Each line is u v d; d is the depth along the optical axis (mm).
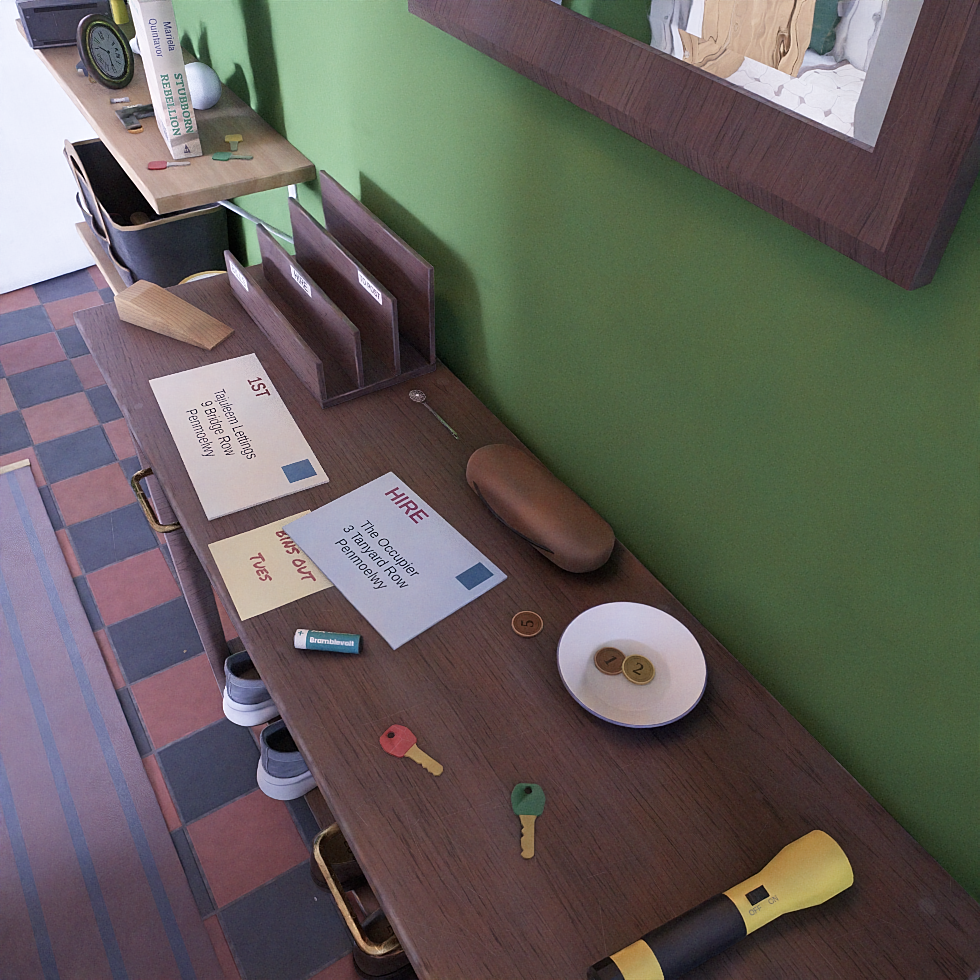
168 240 1435
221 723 1503
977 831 551
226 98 1254
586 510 719
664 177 579
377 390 886
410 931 513
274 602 686
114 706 1517
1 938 1242
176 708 1522
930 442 478
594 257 676
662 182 583
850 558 560
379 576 704
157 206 1028
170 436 825
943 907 533
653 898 531
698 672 625
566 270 715
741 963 506
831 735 640
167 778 1428
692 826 565
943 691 533
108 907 1277
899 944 516
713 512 664
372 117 918
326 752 595
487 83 715
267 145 1141
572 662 634
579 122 634
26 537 1794
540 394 825
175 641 1624
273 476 786
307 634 647
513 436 841
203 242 1470
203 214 1437
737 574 666
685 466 673
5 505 1858
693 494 677
